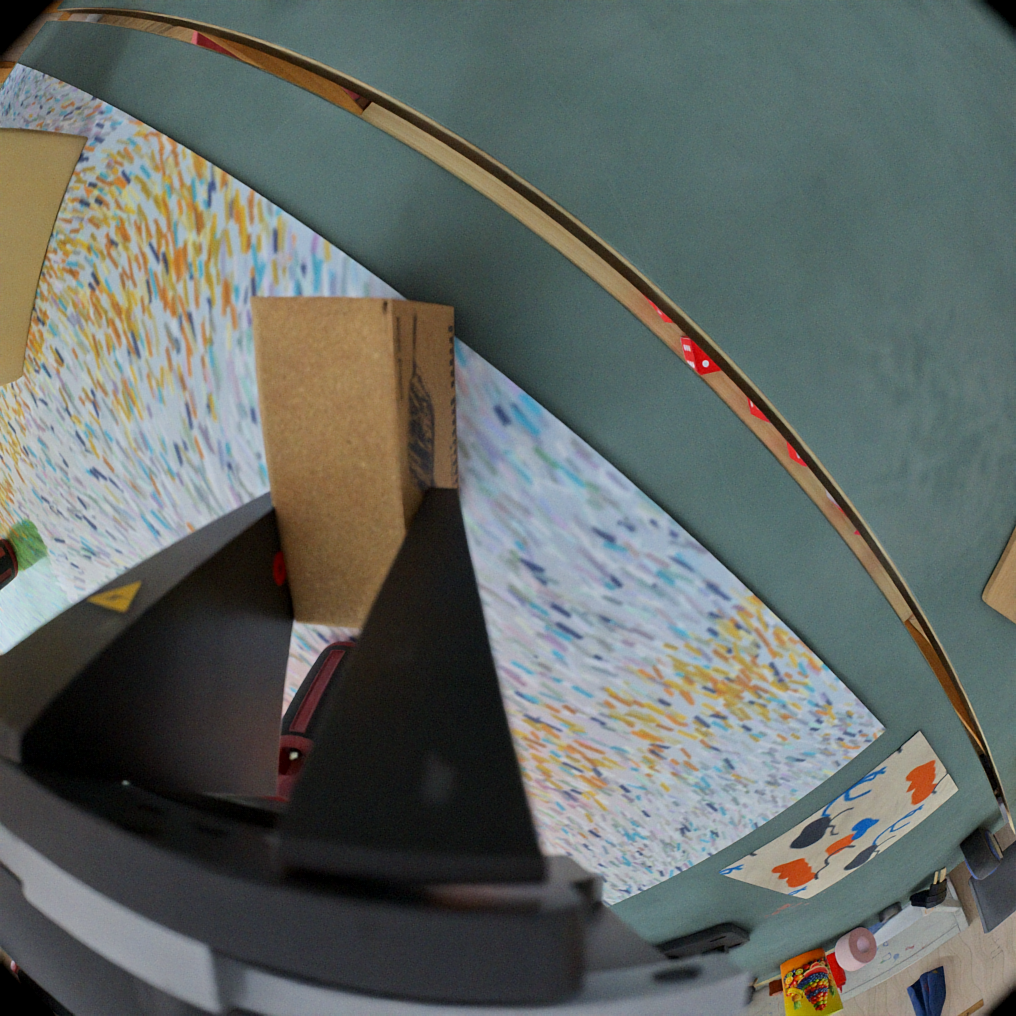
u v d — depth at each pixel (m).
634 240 0.140
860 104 0.109
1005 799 0.280
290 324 0.085
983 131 0.096
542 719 0.206
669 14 0.105
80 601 0.052
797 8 0.094
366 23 0.109
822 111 0.114
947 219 0.121
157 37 0.096
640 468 0.166
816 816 0.239
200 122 0.121
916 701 0.205
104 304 0.146
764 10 0.098
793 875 0.271
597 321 0.150
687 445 0.163
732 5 0.099
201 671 0.067
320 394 0.090
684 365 0.153
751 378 0.154
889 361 0.147
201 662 0.067
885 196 0.123
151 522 0.181
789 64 0.108
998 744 0.231
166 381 0.158
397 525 0.099
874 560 0.784
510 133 0.128
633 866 0.254
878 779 0.229
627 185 0.133
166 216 0.134
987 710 0.213
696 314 0.147
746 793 0.226
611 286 0.652
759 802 0.230
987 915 0.668
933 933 0.927
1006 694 0.209
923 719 0.211
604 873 0.257
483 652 0.054
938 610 0.184
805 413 0.156
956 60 0.080
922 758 0.224
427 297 0.149
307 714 0.151
